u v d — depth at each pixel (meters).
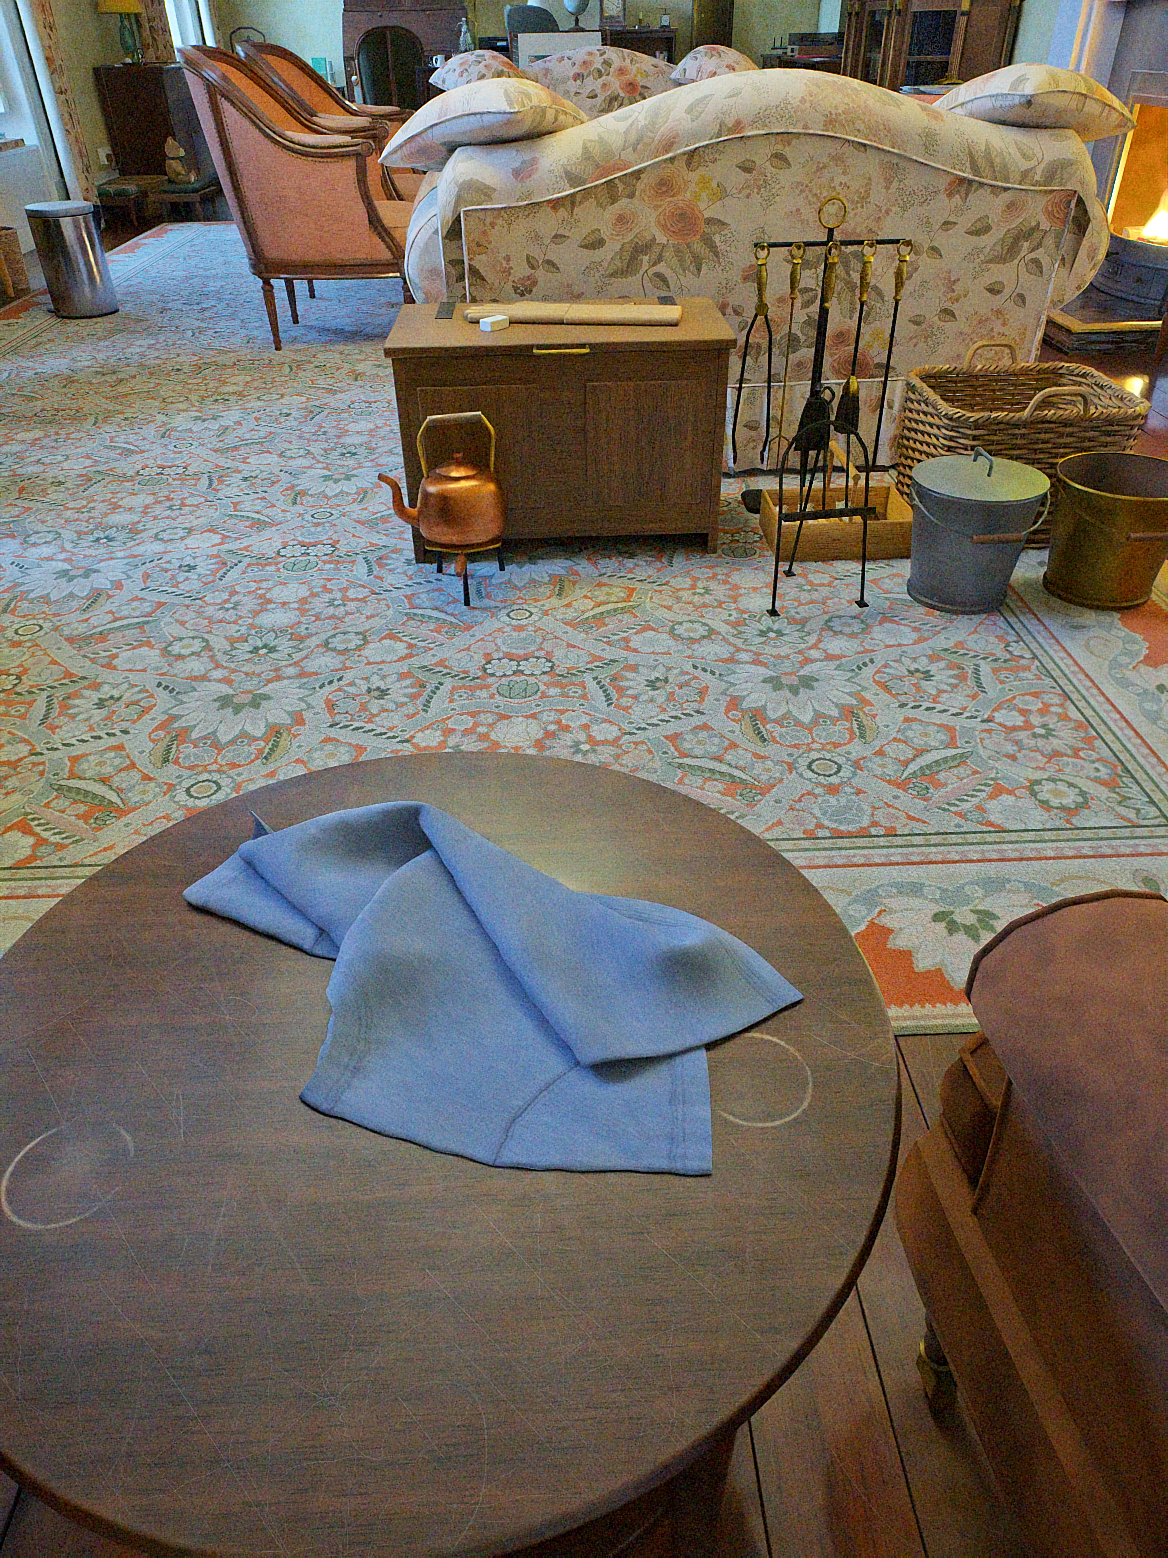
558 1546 0.648
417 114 2.273
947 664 1.880
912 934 1.325
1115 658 1.887
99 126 6.702
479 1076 0.579
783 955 0.653
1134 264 4.175
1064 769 1.611
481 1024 0.608
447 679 1.866
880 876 1.416
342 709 1.788
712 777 1.609
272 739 1.716
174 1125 0.559
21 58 5.682
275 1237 0.506
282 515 2.515
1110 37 4.371
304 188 3.436
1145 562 1.974
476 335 2.062
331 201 3.463
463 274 2.375
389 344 2.013
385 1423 0.438
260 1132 0.554
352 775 0.820
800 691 1.812
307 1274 0.490
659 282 2.398
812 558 2.248
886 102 2.245
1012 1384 0.619
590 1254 0.496
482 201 2.260
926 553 2.010
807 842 1.477
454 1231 0.507
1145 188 4.401
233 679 1.878
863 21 6.602
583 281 2.382
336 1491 0.418
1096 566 1.995
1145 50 4.186
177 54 3.357
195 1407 0.444
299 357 3.741
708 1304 0.476
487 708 1.783
